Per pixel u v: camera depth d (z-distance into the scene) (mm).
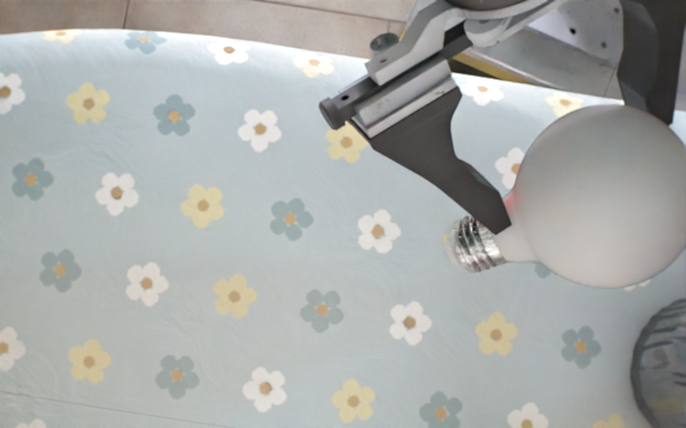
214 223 624
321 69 640
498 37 462
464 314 626
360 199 630
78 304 615
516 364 625
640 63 527
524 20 463
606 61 1069
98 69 631
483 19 463
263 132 632
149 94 631
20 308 613
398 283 626
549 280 631
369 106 472
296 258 624
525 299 629
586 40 1068
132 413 610
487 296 628
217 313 619
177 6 1544
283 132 632
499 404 622
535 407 622
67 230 619
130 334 615
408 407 619
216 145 629
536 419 622
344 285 624
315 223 627
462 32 481
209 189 626
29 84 628
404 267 627
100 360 612
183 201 625
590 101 650
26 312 613
